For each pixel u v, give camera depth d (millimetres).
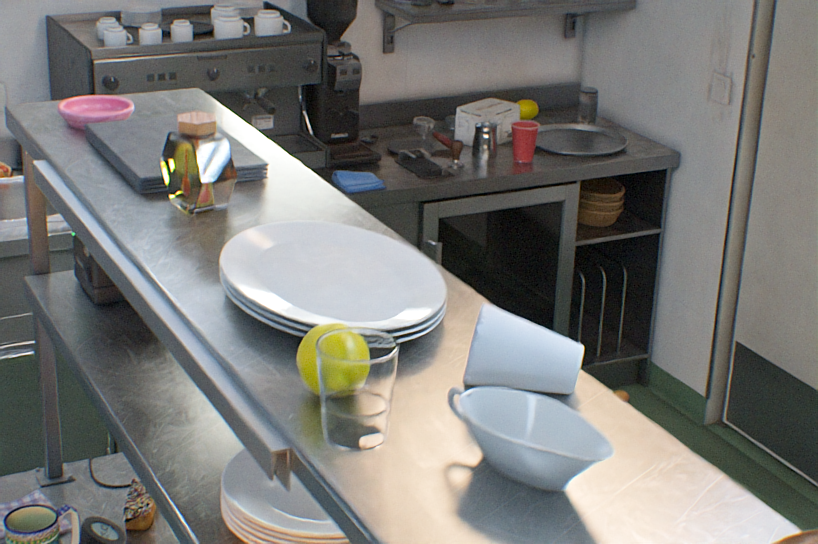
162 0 4495
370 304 1645
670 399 5088
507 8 4714
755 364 4728
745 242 4689
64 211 2064
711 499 1315
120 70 3982
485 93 5135
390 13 4866
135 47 3979
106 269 1888
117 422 2044
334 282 1702
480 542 1235
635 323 5187
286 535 1697
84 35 4171
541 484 1316
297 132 4494
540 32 5182
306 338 1472
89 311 2400
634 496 1316
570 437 1339
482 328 1472
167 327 1664
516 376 1478
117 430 2050
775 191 4521
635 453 1391
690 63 4725
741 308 4754
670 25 4792
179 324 1665
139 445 1981
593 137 4963
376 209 4384
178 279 1760
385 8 4748
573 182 4707
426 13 4582
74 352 2250
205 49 4076
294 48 4201
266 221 1965
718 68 4600
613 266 5263
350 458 1362
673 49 4796
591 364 5042
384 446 1387
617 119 5145
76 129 2340
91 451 4222
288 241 1824
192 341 1623
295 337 1614
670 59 4818
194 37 4203
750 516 1290
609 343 5213
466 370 1477
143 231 1912
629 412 1472
